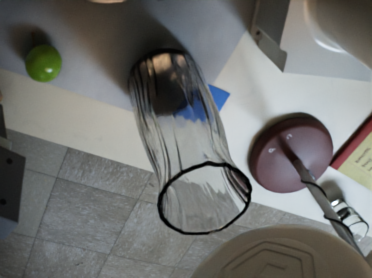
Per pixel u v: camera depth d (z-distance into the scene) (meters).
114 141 0.472
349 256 0.138
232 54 0.442
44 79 0.366
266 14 0.390
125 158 0.490
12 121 0.418
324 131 0.524
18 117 0.418
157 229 1.613
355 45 0.300
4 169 0.335
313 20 0.354
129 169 1.403
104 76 0.417
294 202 0.615
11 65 0.379
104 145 0.471
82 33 0.381
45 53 0.354
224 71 0.453
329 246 0.141
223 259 0.149
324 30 0.348
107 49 0.400
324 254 0.137
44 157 1.281
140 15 0.387
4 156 0.342
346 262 0.135
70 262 1.604
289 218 1.773
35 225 1.441
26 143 1.230
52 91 0.412
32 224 1.435
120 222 1.541
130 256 1.669
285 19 0.352
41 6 0.352
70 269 1.629
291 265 0.133
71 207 1.436
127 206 1.501
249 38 0.434
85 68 0.406
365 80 0.415
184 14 0.398
